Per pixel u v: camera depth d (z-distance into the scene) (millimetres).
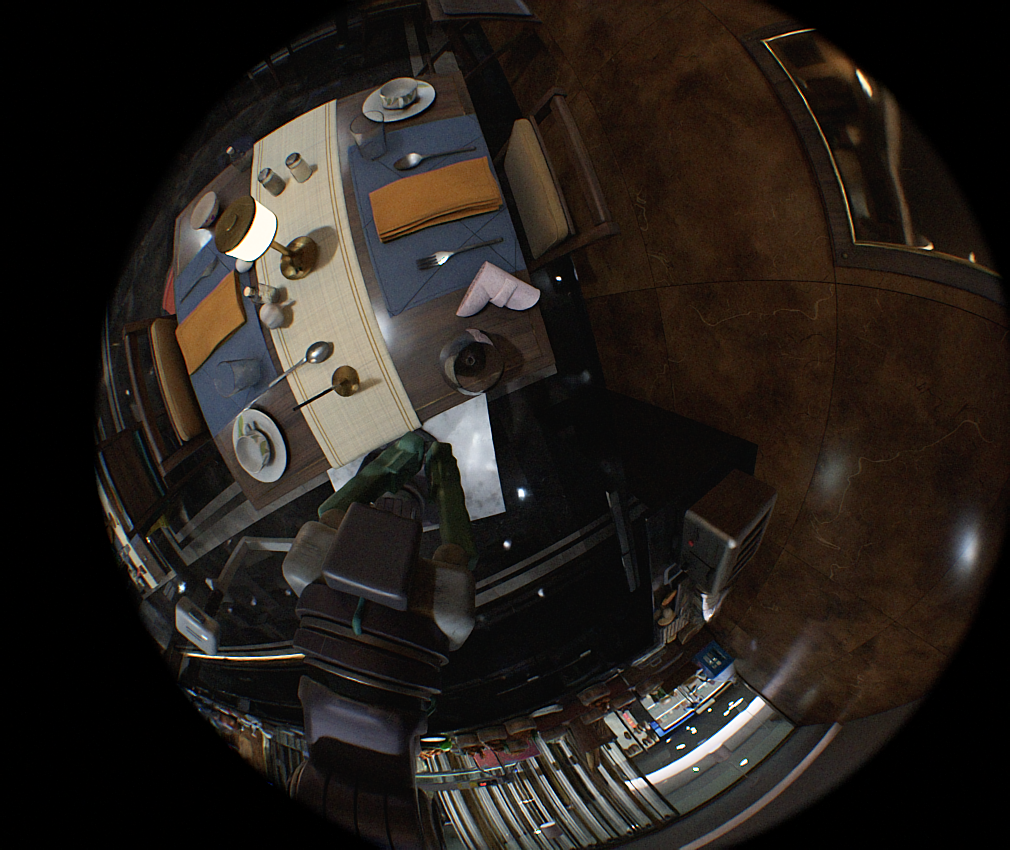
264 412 338
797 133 161
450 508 146
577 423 1203
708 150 372
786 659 654
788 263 392
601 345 1328
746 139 272
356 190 299
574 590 1695
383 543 75
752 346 598
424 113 276
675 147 436
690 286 697
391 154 296
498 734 797
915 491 201
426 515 552
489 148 885
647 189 614
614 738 875
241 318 248
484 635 1468
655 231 694
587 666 1145
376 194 315
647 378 1111
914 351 175
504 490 1502
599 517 1132
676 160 466
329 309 364
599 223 439
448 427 732
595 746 816
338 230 317
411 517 381
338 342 392
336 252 332
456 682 1117
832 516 470
